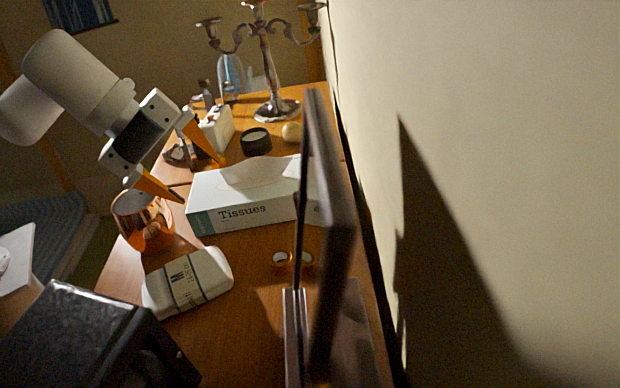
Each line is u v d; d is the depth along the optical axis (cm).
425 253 22.4
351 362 37.1
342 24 51.3
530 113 8.7
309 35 144.3
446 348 19.5
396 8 20.2
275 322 44.1
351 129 64.4
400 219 29.7
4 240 67.0
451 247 17.0
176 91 155.9
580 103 6.6
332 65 91.0
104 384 24.7
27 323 29.6
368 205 53.9
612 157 5.9
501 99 10.1
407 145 23.5
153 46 143.2
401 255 31.3
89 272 161.1
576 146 7.0
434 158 18.0
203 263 50.3
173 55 146.3
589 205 6.8
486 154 11.8
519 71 8.8
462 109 13.3
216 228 58.2
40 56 35.1
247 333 43.3
